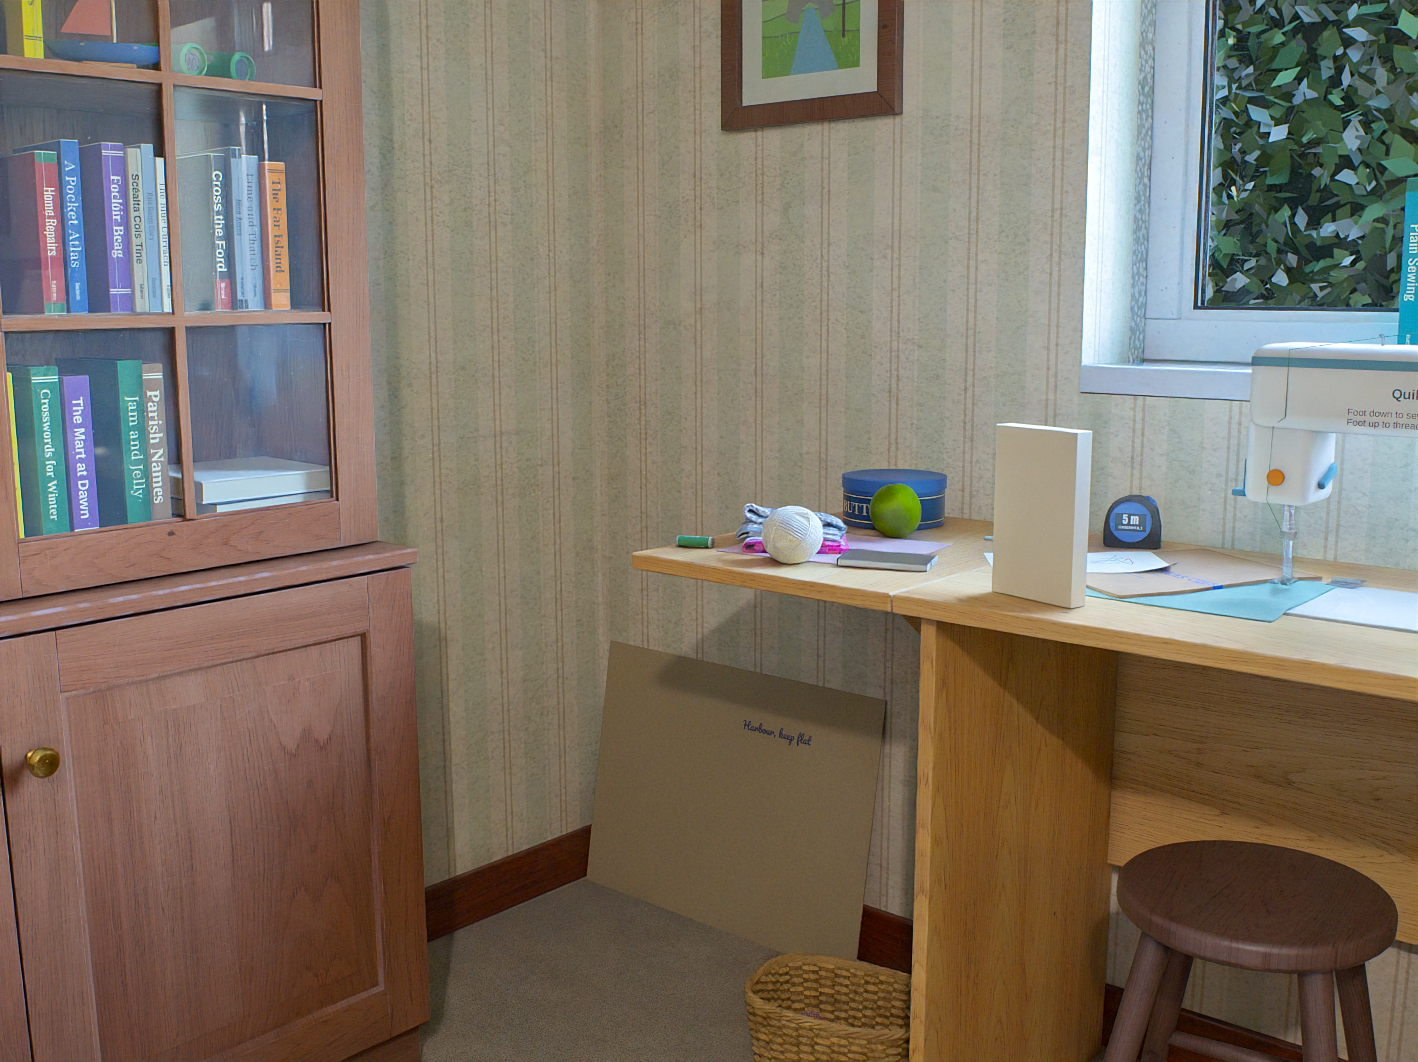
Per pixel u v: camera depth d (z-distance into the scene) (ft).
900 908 7.473
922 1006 5.334
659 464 8.212
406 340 7.364
